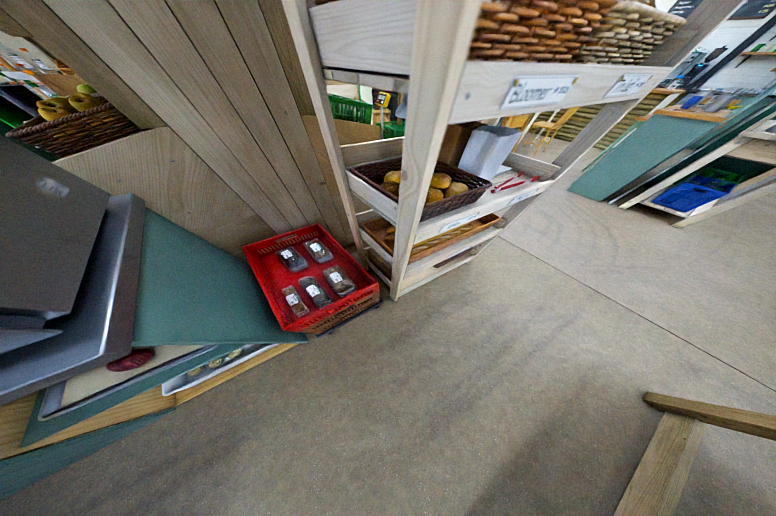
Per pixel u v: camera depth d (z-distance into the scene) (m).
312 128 0.703
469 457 0.729
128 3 0.365
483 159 0.553
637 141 1.661
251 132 0.620
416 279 1.152
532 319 1.124
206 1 0.401
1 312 0.221
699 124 1.401
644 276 1.373
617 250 1.557
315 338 1.019
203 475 0.682
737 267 1.458
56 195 0.355
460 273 1.351
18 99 0.764
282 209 0.926
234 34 0.452
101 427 0.546
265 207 0.871
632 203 1.924
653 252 1.551
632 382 0.914
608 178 1.934
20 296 0.233
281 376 0.896
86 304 0.294
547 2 0.203
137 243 0.419
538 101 0.270
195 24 0.417
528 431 0.785
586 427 0.798
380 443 0.750
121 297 0.315
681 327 1.113
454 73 0.178
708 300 1.246
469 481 0.688
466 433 0.776
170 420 0.781
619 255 1.517
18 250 0.259
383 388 0.874
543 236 1.658
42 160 0.377
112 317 0.285
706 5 0.344
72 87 0.976
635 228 1.772
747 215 1.976
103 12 0.360
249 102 0.560
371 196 0.529
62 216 0.339
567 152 0.609
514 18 0.201
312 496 0.656
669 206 1.787
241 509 0.634
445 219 0.501
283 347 0.895
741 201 1.465
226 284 0.665
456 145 0.590
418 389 0.874
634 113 2.894
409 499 0.657
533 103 0.268
